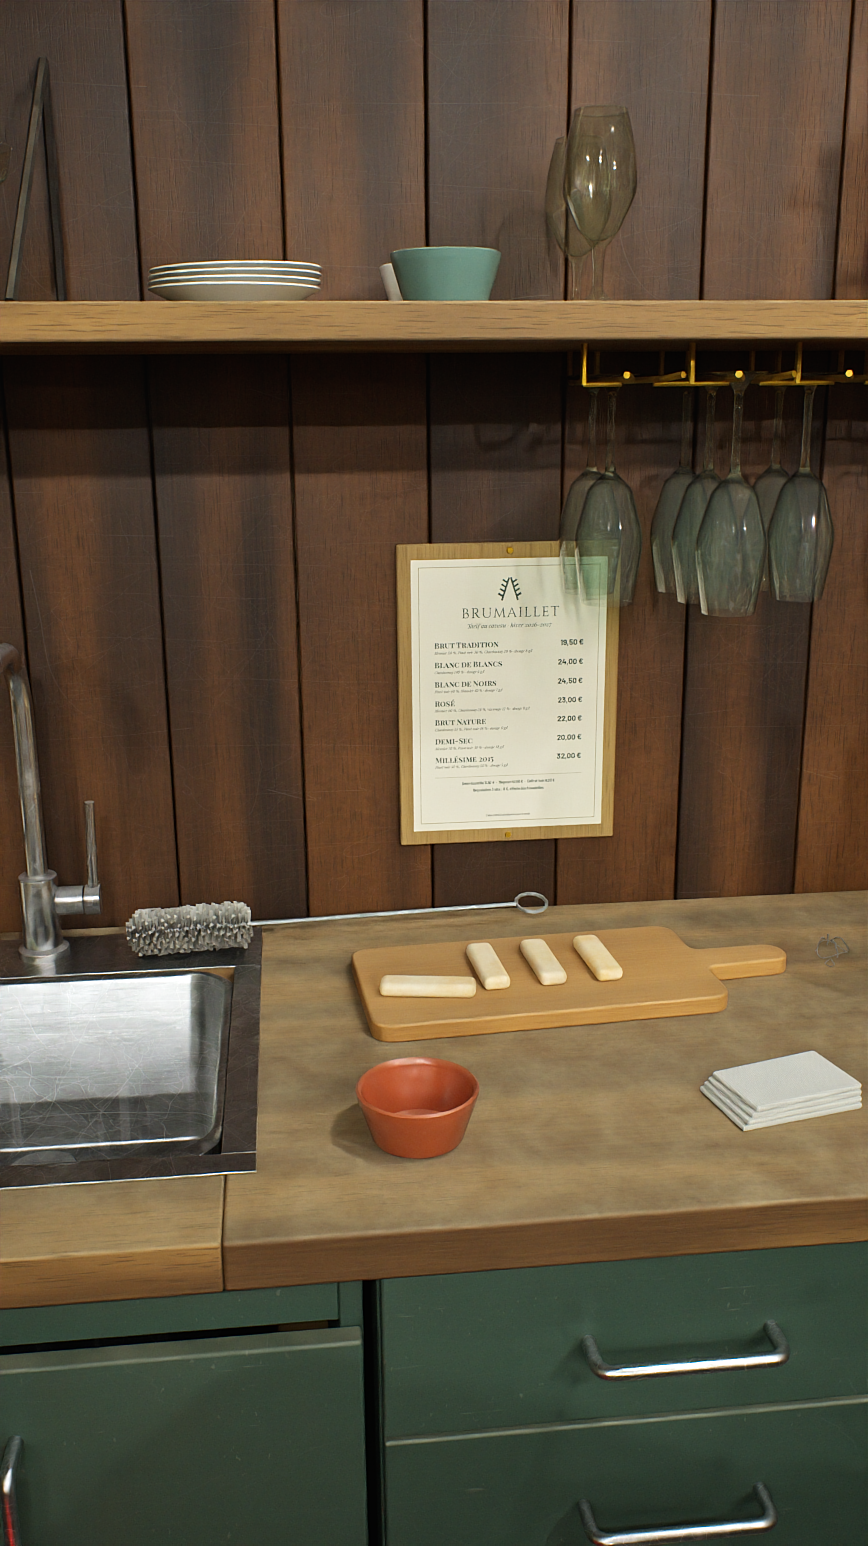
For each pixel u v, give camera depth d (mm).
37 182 1275
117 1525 994
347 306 1050
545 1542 1043
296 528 1389
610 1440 1024
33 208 1280
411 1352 982
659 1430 1026
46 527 1360
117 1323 973
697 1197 968
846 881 1567
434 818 1480
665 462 1412
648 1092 1115
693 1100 1101
